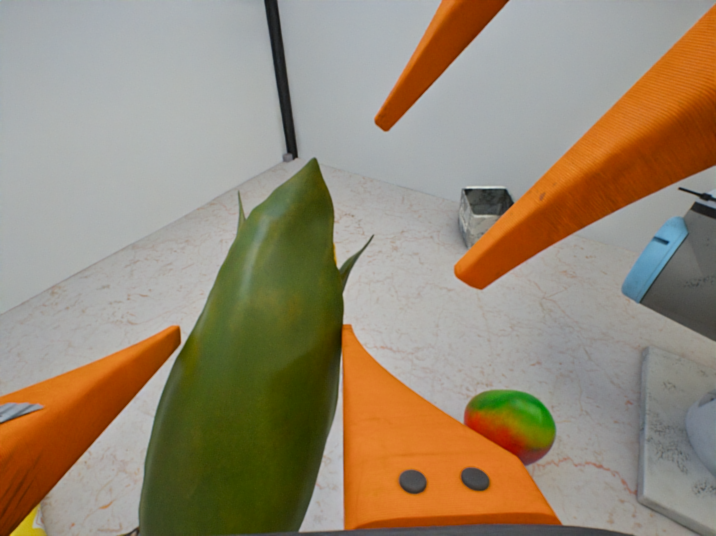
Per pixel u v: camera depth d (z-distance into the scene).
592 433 0.393
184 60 0.631
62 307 0.539
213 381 0.114
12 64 0.453
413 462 0.061
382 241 0.661
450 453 0.064
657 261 0.321
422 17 0.607
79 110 0.527
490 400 0.349
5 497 0.066
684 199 0.553
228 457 0.107
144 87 0.591
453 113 0.667
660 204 0.573
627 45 0.492
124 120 0.582
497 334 0.496
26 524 0.307
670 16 0.457
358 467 0.061
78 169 0.550
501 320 0.516
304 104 0.837
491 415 0.339
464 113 0.656
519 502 0.054
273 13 0.730
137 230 0.660
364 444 0.066
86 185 0.567
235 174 0.809
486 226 0.600
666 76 0.053
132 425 0.402
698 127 0.051
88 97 0.531
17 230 0.512
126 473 0.365
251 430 0.111
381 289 0.565
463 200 0.645
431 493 0.055
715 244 0.295
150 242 0.662
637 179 0.059
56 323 0.516
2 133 0.466
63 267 0.577
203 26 0.639
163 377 0.448
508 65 0.579
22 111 0.475
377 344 0.485
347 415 0.078
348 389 0.089
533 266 0.605
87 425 0.088
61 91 0.503
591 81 0.534
